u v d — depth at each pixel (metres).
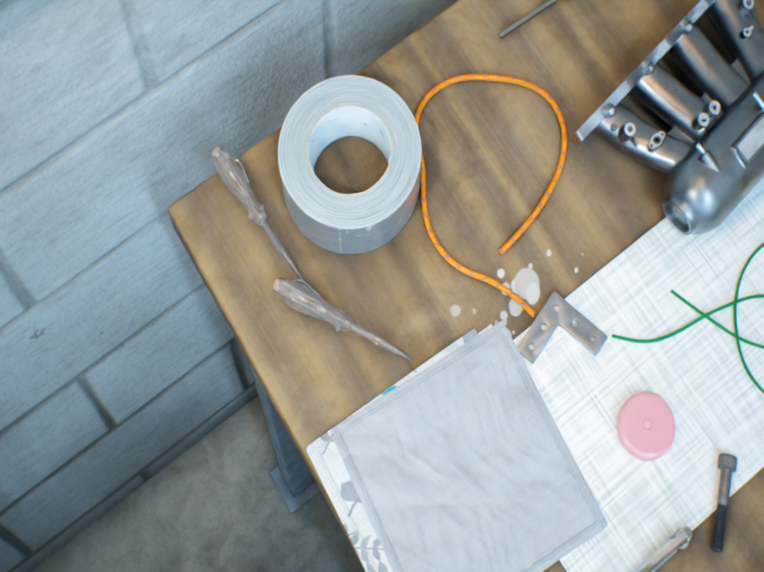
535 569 0.940
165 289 1.409
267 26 1.143
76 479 1.661
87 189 1.144
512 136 1.076
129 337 1.448
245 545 1.828
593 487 0.964
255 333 1.011
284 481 1.857
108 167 1.140
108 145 1.113
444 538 0.949
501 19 1.118
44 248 1.170
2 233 1.104
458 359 0.999
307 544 1.829
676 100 1.036
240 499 1.852
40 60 0.962
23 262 1.163
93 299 1.311
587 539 0.946
